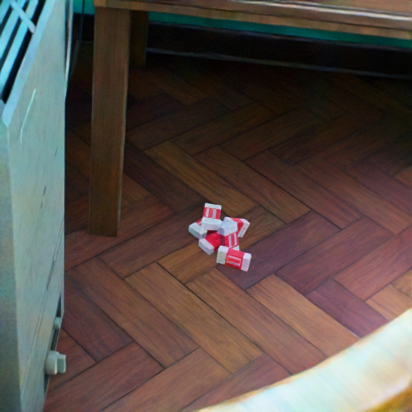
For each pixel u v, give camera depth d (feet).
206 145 6.184
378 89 7.063
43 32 2.795
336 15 4.232
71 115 6.301
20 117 2.529
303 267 5.280
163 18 7.012
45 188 3.197
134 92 6.636
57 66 3.199
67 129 6.158
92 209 5.160
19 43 2.603
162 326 4.780
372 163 6.227
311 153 6.244
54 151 3.354
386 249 5.494
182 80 6.848
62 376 4.437
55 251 3.691
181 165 5.966
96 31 4.396
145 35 6.698
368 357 1.775
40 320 3.449
